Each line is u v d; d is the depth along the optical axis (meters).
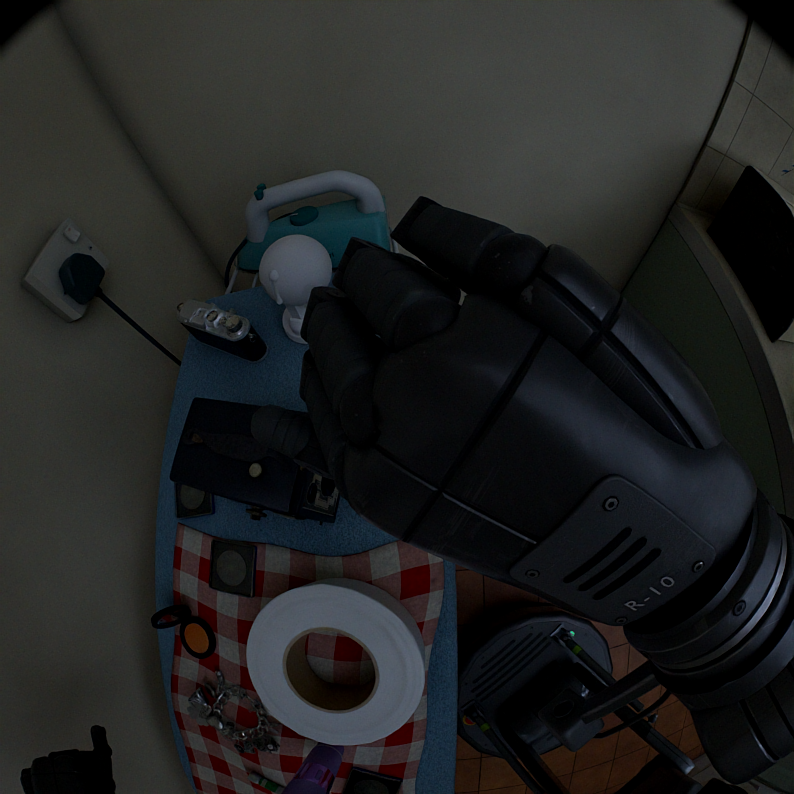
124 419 0.364
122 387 0.360
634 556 0.052
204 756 0.228
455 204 0.487
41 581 0.191
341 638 0.277
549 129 0.320
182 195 0.402
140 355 0.394
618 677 0.834
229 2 0.117
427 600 0.282
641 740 0.691
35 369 0.212
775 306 0.241
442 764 0.220
